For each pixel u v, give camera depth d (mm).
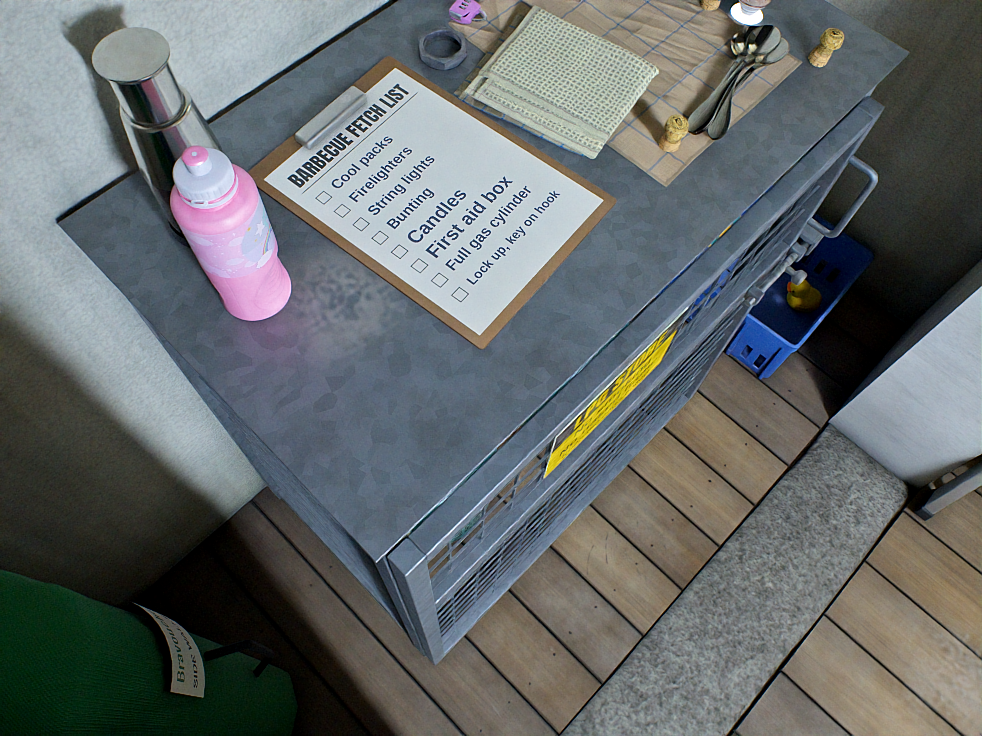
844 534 1596
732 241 831
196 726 907
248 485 1545
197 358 711
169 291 740
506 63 857
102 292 899
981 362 1304
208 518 1510
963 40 1316
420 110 840
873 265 1774
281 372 707
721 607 1527
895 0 1354
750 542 1584
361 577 1483
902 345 1583
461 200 791
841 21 922
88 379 982
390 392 702
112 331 956
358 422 689
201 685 871
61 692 601
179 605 1502
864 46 905
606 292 753
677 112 852
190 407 1200
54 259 817
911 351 1401
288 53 866
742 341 1698
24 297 821
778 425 1697
